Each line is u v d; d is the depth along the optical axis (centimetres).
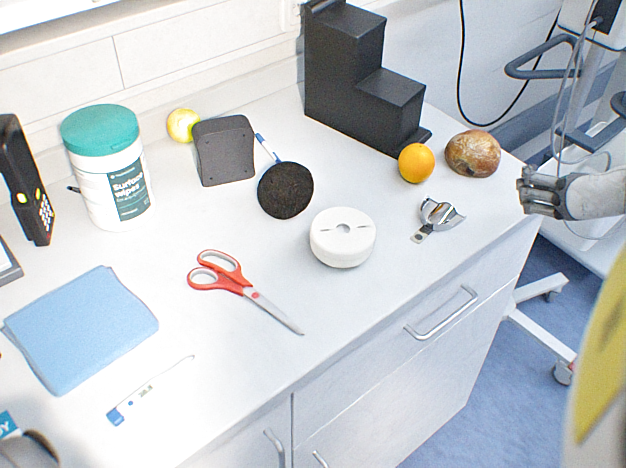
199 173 101.9
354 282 89.7
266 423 82.6
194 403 74.8
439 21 150.3
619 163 149.4
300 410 88.1
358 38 99.4
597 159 153.3
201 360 79.1
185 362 77.8
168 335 81.5
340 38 101.6
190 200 100.3
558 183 80.9
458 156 106.5
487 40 170.6
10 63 81.0
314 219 91.0
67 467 68.4
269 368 78.8
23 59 81.8
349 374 92.8
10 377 75.9
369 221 91.3
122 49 90.8
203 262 89.5
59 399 74.2
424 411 137.9
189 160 107.5
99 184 86.8
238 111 118.7
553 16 188.3
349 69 104.4
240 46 105.5
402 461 163.1
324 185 104.6
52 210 94.7
